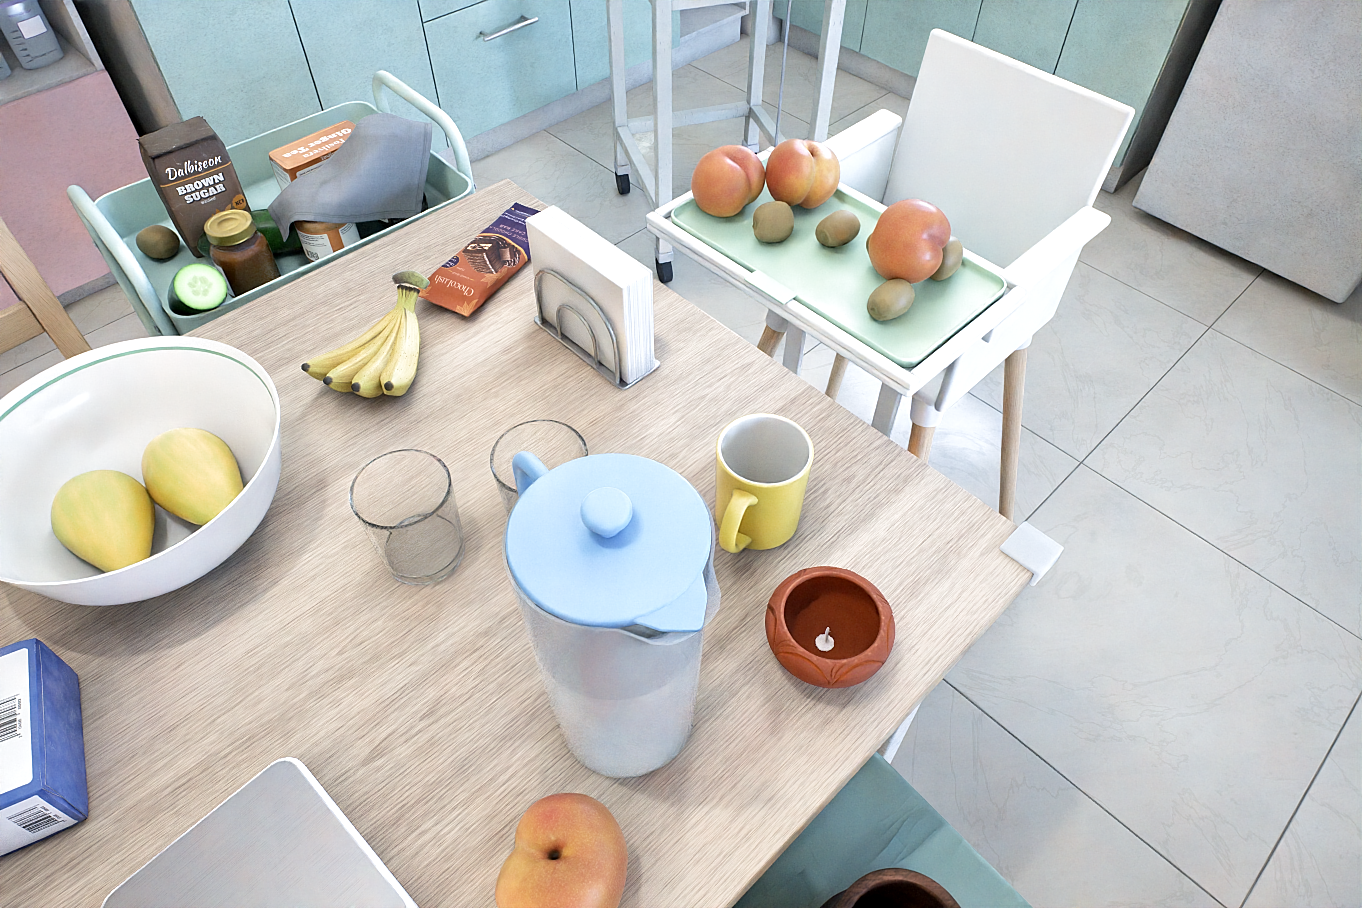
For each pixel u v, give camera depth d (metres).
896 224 0.928
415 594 0.743
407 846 0.612
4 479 0.733
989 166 1.225
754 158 1.048
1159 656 1.520
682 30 2.793
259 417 0.798
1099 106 1.086
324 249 1.131
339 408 0.881
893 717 0.675
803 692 0.688
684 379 0.909
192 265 0.997
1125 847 1.315
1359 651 1.526
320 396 0.891
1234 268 2.217
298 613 0.731
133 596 0.669
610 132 2.612
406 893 0.574
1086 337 2.045
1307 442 1.840
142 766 0.646
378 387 0.858
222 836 0.590
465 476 0.826
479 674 0.697
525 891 0.530
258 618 0.727
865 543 0.779
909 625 0.727
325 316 0.970
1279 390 1.939
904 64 2.634
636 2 2.532
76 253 2.008
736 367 0.921
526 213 1.068
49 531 0.746
